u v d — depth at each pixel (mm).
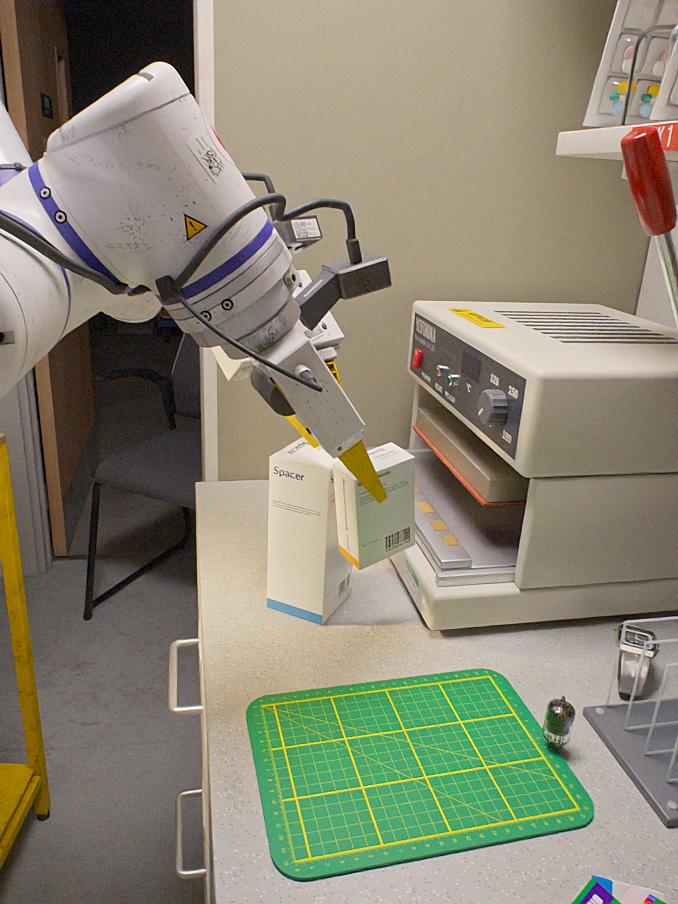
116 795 1628
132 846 1508
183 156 446
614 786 546
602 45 940
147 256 473
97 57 5708
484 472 753
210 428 1017
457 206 977
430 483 920
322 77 885
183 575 2527
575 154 700
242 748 562
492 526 812
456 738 579
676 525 721
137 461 2107
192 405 2365
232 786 526
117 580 2474
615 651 707
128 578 2448
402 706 611
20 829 1533
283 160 910
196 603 2368
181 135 444
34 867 1452
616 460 677
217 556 841
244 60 861
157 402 4382
